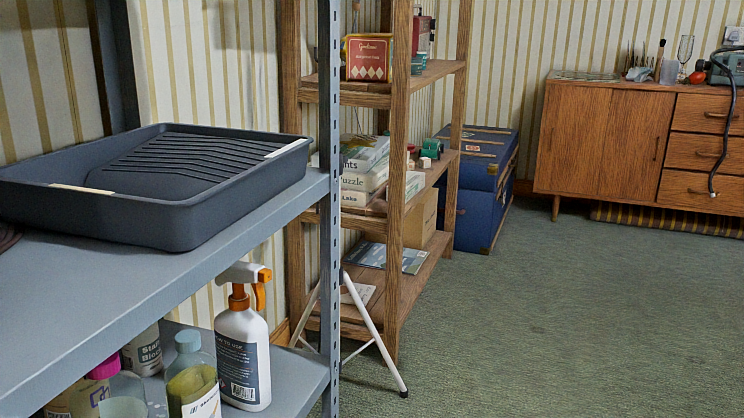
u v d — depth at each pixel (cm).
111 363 61.9
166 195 74.9
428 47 214.9
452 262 251.0
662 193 272.0
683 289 232.0
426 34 207.8
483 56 322.2
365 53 156.7
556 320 207.2
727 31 278.0
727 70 248.7
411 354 185.3
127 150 86.7
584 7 298.0
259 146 86.7
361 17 215.6
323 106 90.2
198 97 127.0
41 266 57.8
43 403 42.6
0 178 63.6
